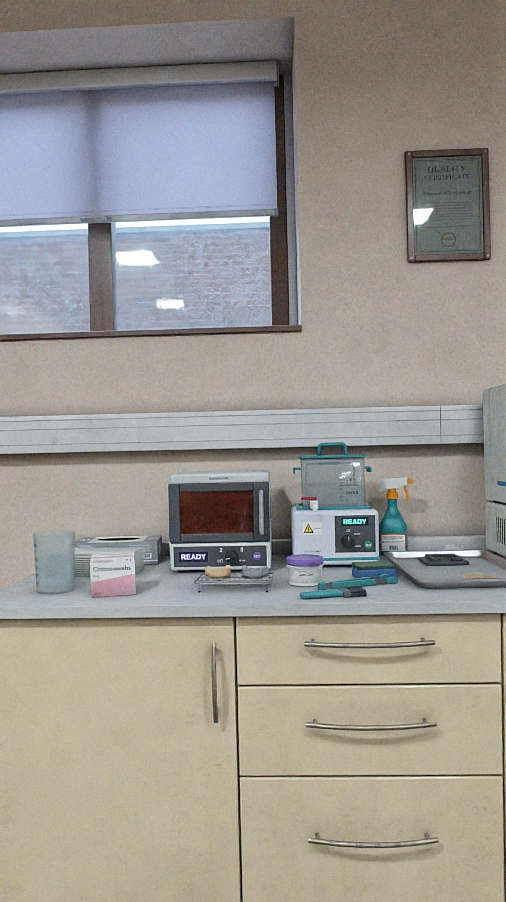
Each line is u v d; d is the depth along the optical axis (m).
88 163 2.170
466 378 1.893
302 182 1.907
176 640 1.293
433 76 1.888
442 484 1.899
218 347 1.922
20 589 1.452
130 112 2.162
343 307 1.906
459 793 1.272
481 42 1.882
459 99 1.886
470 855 1.272
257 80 2.127
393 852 1.279
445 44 1.886
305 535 1.625
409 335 1.899
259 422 1.860
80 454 1.943
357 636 1.278
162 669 1.294
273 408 1.917
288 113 2.201
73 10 1.931
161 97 2.157
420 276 1.896
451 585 1.357
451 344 1.894
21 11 1.937
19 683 1.307
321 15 1.900
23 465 1.950
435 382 1.897
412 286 1.897
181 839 1.296
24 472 1.950
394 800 1.278
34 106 2.175
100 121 2.167
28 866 1.310
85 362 1.939
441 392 1.896
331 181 1.904
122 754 1.300
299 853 1.287
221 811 1.292
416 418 1.841
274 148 2.143
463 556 1.717
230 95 2.148
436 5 1.886
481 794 1.270
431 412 1.839
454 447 1.896
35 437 1.887
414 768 1.275
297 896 1.288
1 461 1.953
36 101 2.175
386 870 1.280
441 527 1.900
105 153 2.167
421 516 1.902
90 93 2.167
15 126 2.179
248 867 1.291
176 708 1.294
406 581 1.444
